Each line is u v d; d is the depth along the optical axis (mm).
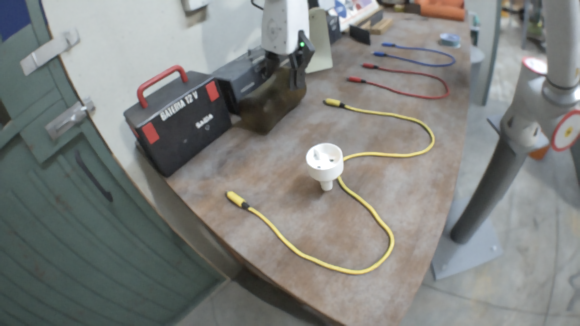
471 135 1304
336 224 260
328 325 671
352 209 272
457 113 363
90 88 411
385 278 188
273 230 270
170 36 540
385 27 778
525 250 571
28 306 216
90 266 434
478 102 1520
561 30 199
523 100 414
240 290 867
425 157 308
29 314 203
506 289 485
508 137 476
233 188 341
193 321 731
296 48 429
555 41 224
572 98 223
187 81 422
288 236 260
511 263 568
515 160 477
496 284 534
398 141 349
